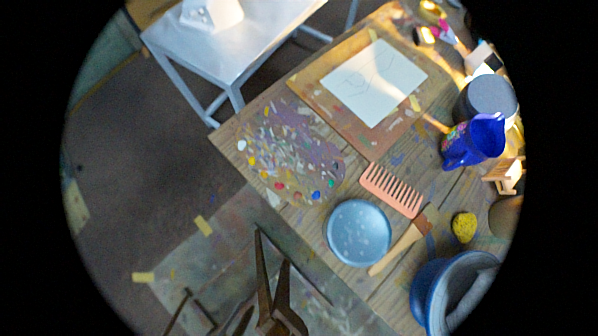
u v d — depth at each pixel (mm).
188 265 1057
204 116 1171
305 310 1000
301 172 446
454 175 453
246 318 738
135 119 1328
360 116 484
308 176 443
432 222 411
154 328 942
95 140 1278
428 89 516
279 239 1108
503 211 374
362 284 383
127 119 1328
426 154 468
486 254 302
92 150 1255
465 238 383
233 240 1102
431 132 486
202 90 1399
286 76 530
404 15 622
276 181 439
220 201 1168
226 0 552
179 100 1373
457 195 438
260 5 660
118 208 1141
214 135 476
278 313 332
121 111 1349
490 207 429
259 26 625
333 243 322
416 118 487
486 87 392
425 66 541
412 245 407
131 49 1480
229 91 586
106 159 1236
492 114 356
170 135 1292
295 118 486
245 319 726
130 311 961
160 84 1417
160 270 1043
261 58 611
